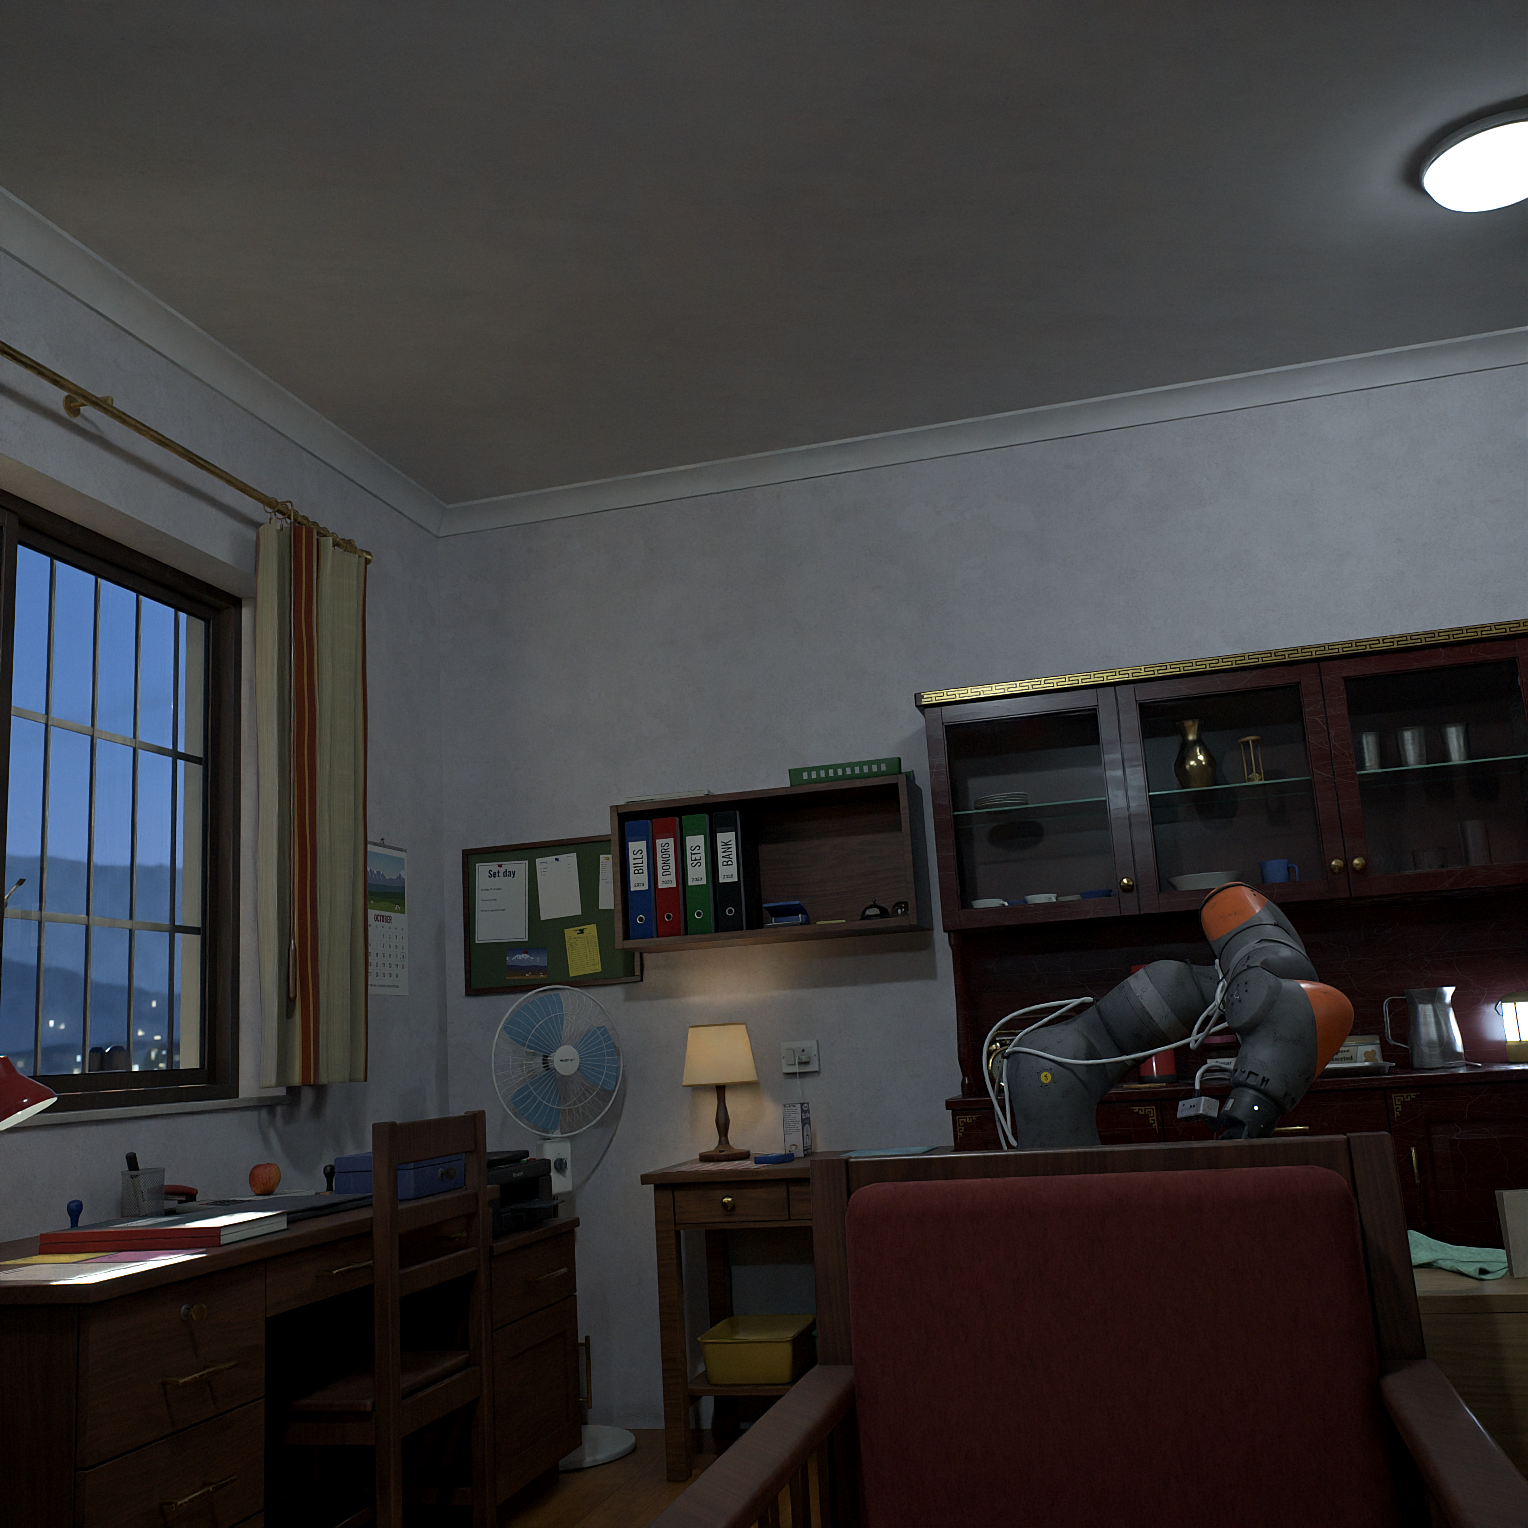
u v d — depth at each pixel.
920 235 3.277
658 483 4.526
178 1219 2.546
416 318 3.498
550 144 2.868
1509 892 3.657
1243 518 4.086
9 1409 2.045
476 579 4.677
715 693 4.402
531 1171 3.601
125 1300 2.109
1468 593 3.899
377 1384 2.578
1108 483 4.201
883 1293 1.772
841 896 4.188
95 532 3.351
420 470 4.385
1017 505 4.259
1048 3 2.563
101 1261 2.269
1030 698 3.817
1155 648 4.087
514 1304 3.358
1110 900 3.679
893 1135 4.045
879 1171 1.917
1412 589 3.938
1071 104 2.847
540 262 3.288
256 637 3.602
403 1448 3.185
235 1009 3.659
